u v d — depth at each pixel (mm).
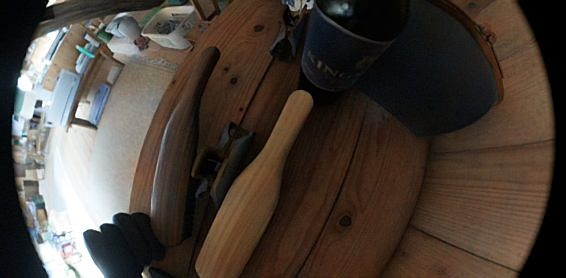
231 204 117
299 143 160
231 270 109
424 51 75
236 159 131
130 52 1063
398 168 159
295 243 145
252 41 177
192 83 126
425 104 111
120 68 1018
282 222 149
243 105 164
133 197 144
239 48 175
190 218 140
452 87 75
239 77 169
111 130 930
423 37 67
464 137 106
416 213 147
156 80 1003
